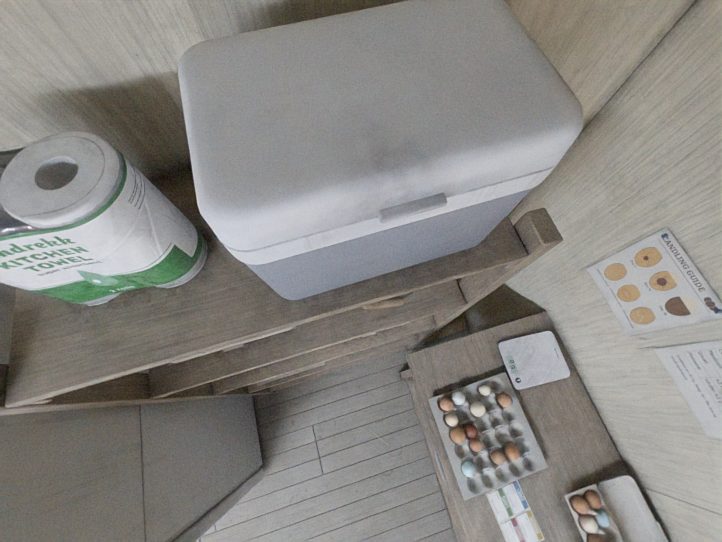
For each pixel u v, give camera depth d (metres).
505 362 1.171
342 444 1.841
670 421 0.873
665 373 0.850
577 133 0.308
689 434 0.830
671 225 0.740
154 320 0.498
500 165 0.307
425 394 1.146
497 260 0.540
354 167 0.280
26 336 0.487
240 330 0.493
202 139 0.289
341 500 1.743
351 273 0.467
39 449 0.616
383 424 1.880
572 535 1.001
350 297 0.514
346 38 0.340
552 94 0.313
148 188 0.388
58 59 0.392
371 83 0.317
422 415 1.700
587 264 1.007
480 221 0.432
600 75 0.708
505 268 0.632
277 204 0.267
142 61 0.420
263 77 0.318
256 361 0.801
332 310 0.506
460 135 0.294
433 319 1.206
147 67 0.429
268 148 0.286
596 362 1.080
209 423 1.299
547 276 1.207
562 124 0.300
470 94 0.312
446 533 1.695
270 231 0.286
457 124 0.299
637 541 0.989
